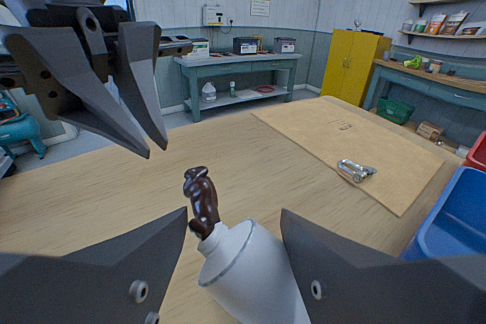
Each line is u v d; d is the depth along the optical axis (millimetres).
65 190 293
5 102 1369
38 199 273
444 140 1878
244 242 79
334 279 53
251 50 2284
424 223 154
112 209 270
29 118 1568
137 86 107
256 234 82
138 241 56
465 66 1634
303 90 3564
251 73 2912
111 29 118
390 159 384
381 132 482
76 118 112
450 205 255
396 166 365
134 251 51
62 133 1967
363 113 588
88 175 326
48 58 77
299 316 78
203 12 2067
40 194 282
